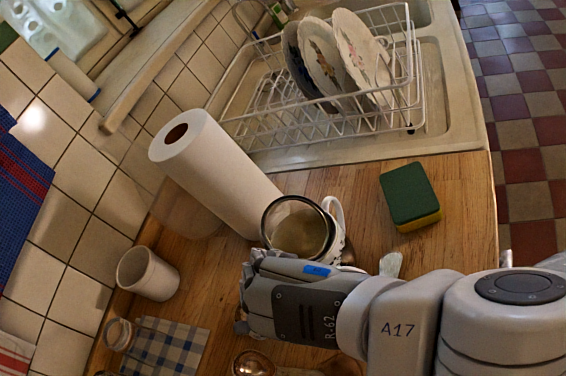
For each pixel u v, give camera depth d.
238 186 0.499
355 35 0.614
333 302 0.156
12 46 0.456
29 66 0.491
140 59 0.789
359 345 0.137
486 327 0.083
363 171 0.575
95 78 0.957
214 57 0.929
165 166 0.448
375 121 0.619
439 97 0.615
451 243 0.427
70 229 0.553
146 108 0.727
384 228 0.492
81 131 0.589
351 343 0.138
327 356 0.410
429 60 0.693
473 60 1.872
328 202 0.446
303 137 0.725
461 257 0.408
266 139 0.779
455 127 0.537
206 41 0.905
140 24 1.107
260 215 0.544
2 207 0.417
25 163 0.467
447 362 0.097
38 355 0.443
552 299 0.081
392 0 1.017
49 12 0.788
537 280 0.097
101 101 0.728
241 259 0.580
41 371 0.438
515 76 1.639
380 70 0.648
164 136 0.479
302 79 0.610
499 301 0.091
